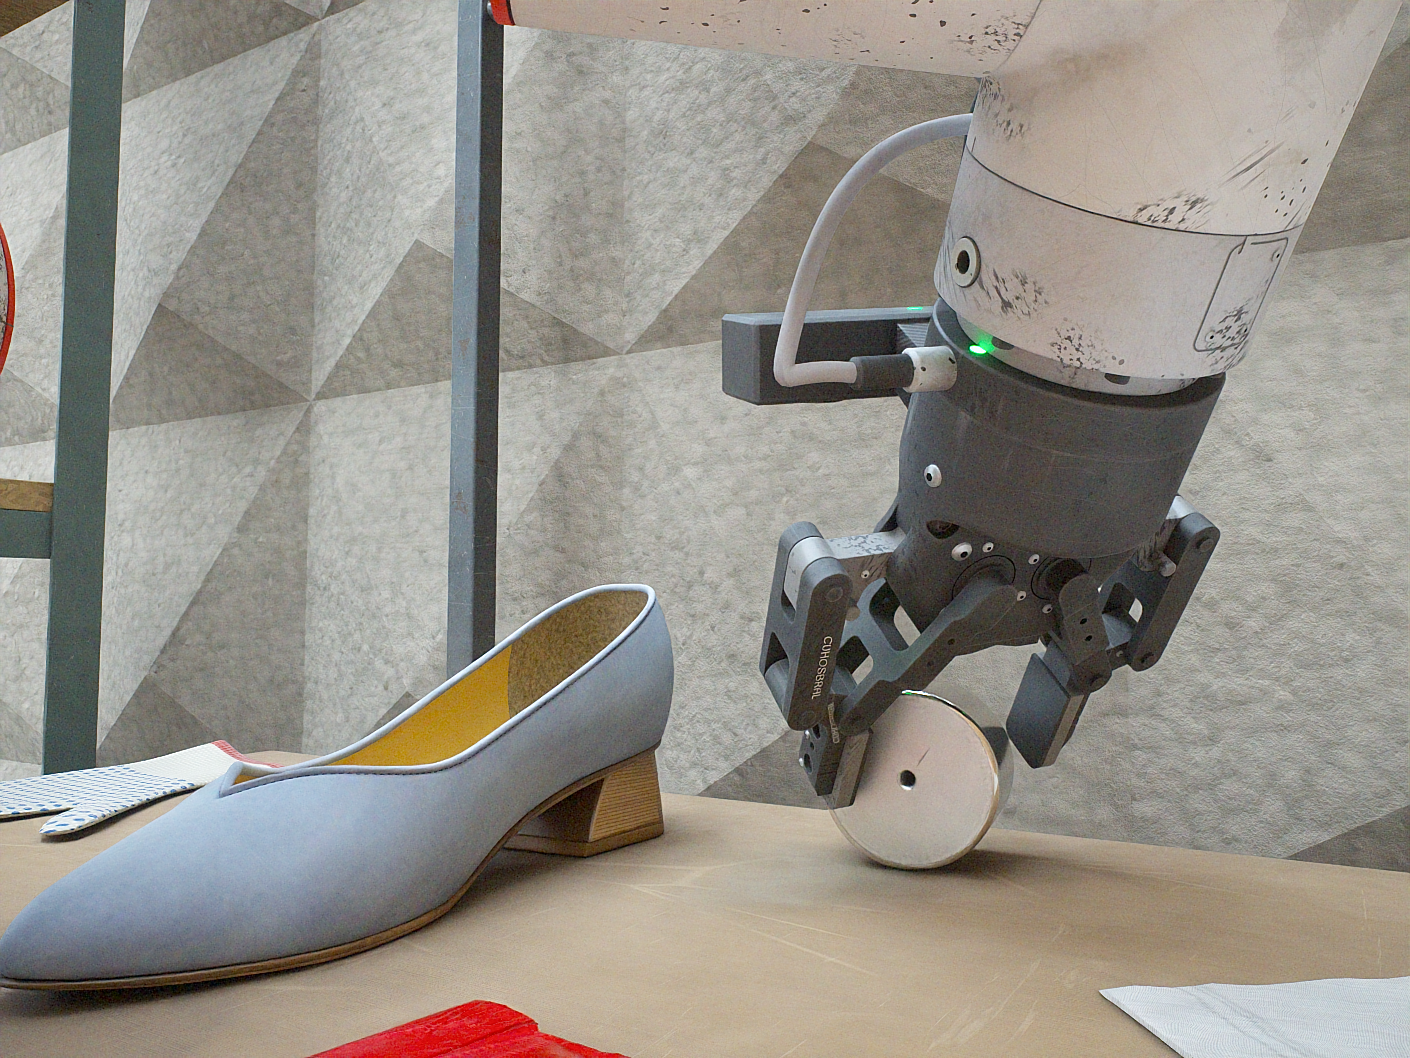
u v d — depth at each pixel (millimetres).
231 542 855
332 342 819
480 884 349
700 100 646
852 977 262
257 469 856
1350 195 473
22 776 1023
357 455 797
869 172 267
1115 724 517
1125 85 216
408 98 778
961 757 359
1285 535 471
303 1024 232
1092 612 329
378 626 749
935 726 363
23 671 1004
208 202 888
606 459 684
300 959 265
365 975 263
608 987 255
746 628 599
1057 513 272
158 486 923
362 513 780
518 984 257
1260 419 482
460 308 626
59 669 641
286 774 289
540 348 715
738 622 603
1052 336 247
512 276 713
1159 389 261
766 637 329
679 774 630
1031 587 322
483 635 614
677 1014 238
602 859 384
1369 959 275
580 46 709
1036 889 343
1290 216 233
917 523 298
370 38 820
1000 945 286
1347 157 469
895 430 574
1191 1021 228
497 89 640
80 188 661
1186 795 495
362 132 802
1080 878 357
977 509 280
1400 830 438
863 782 370
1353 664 450
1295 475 470
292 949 265
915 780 380
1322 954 279
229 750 591
